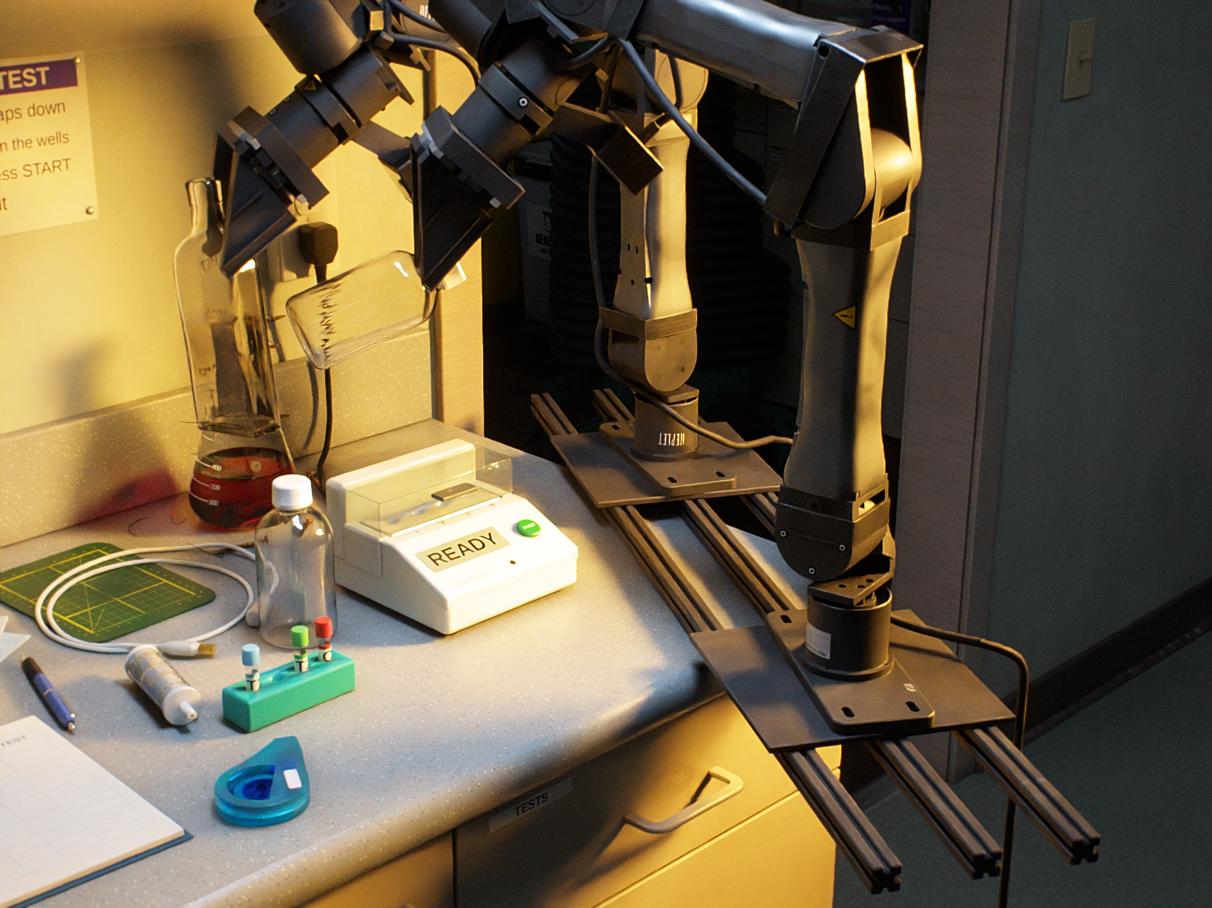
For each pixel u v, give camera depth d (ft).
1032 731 10.592
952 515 9.640
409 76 6.282
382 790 4.271
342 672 4.676
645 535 5.518
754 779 5.285
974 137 8.998
